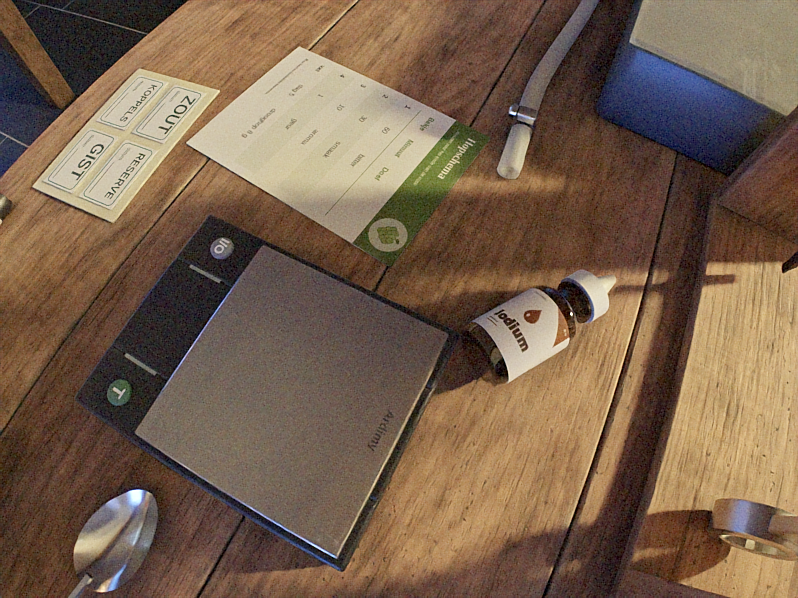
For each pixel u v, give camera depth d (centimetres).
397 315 19.0
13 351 19.8
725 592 15.7
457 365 20.3
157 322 18.8
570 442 19.0
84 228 22.7
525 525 17.6
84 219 23.0
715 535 16.0
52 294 21.1
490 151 25.5
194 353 18.0
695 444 18.3
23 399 19.1
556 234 23.3
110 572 15.8
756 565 16.1
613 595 16.1
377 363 18.1
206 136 25.4
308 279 19.6
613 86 24.7
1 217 22.3
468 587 16.6
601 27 31.1
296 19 30.2
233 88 27.2
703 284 21.5
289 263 19.8
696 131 24.1
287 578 16.6
